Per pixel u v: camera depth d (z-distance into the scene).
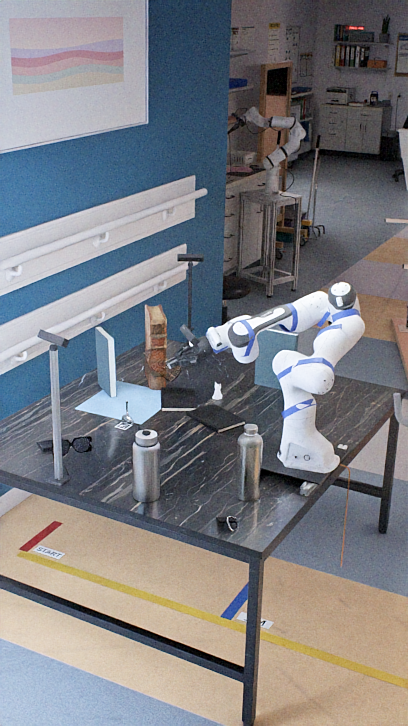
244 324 3.281
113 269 4.843
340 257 8.858
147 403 3.848
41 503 4.472
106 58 4.351
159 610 3.715
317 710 3.213
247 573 3.967
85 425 3.643
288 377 3.218
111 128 4.491
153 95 4.869
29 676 3.340
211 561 4.045
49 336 3.019
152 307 4.034
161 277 5.127
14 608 3.706
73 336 4.586
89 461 3.364
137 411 3.772
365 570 4.007
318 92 14.830
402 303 7.555
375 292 7.822
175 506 3.081
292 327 3.360
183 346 3.447
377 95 14.307
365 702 3.254
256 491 3.112
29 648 3.482
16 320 4.145
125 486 3.199
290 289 7.849
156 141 4.988
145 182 4.967
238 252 7.770
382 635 3.600
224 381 4.091
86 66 4.221
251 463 3.062
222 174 5.795
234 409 3.816
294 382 3.205
